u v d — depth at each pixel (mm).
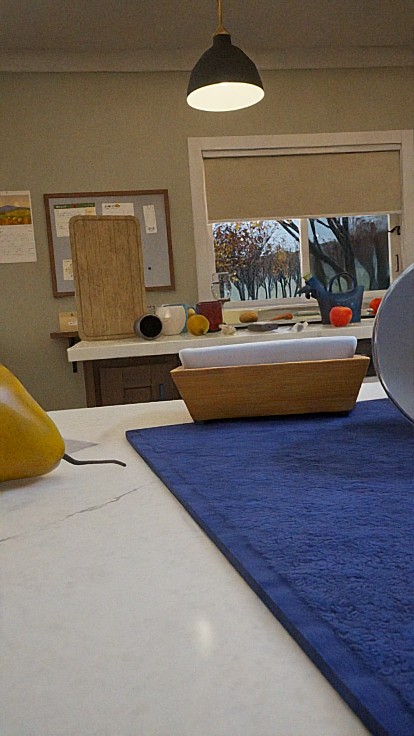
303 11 3637
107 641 144
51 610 161
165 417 437
